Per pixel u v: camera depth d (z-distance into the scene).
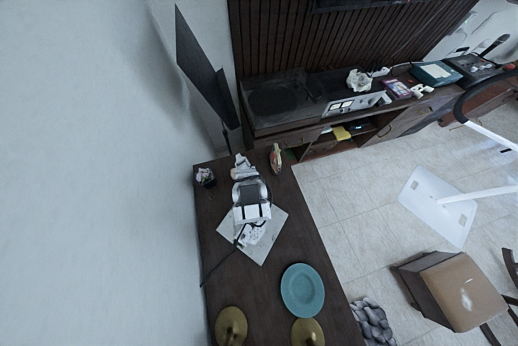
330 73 0.805
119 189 0.194
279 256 0.381
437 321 0.767
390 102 0.851
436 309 0.759
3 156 0.098
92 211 0.151
